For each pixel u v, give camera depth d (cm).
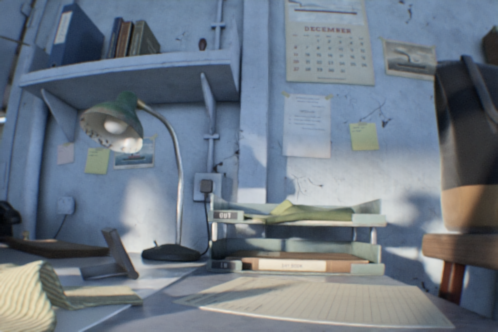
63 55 84.0
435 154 92.8
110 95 95.5
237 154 99.5
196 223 99.0
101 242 101.8
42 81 81.6
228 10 104.4
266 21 94.1
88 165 104.6
